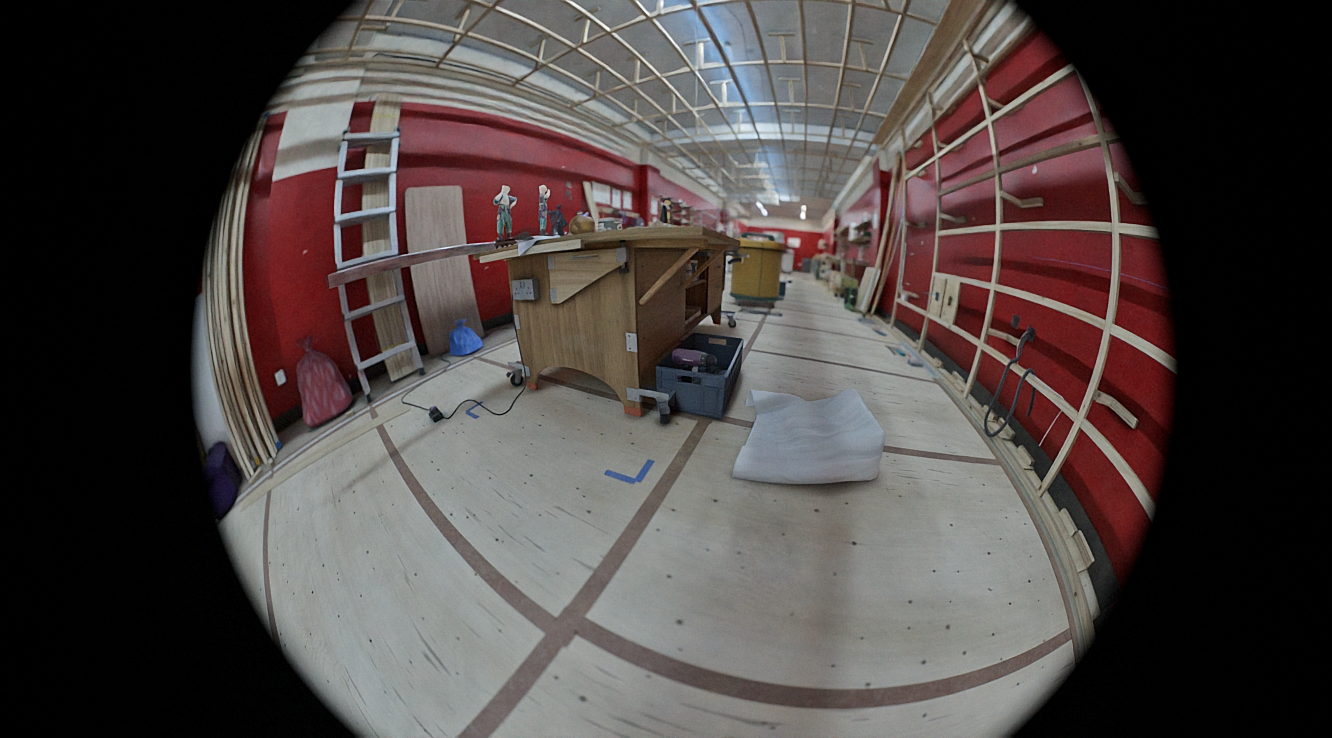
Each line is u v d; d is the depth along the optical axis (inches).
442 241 66.56
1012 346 33.97
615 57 67.19
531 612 15.46
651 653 13.84
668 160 186.19
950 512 22.06
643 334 41.48
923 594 14.22
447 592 14.17
